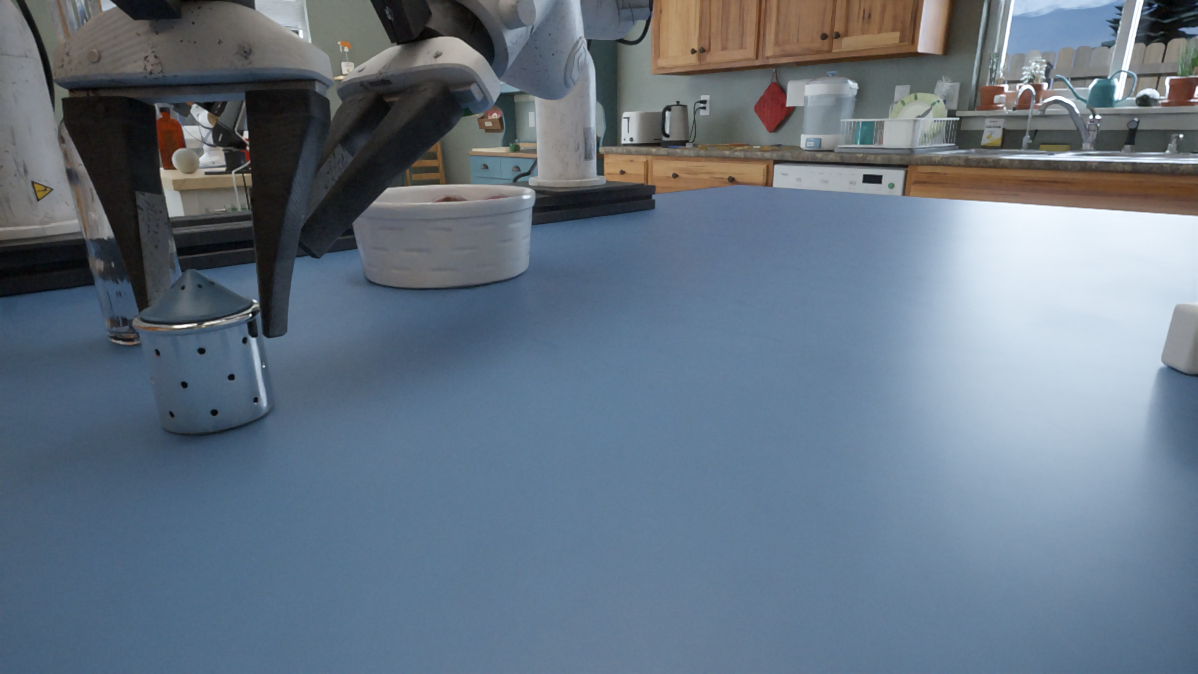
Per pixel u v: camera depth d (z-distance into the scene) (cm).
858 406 33.2
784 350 41.5
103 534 23.5
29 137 58.6
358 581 20.9
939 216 98.5
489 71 37.3
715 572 21.1
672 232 86.9
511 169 478.1
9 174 57.9
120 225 31.6
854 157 265.7
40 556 22.3
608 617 19.2
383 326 47.5
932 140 269.1
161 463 28.4
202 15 29.6
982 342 42.6
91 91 31.6
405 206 54.7
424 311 51.2
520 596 20.1
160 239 32.9
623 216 102.5
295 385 36.8
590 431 30.9
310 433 31.0
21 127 58.0
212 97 31.6
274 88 31.2
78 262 60.8
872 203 115.0
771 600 19.8
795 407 33.2
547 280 61.0
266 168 30.9
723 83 378.5
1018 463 27.6
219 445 30.0
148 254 32.1
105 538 23.2
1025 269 63.1
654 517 24.1
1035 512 24.1
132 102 31.4
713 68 345.6
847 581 20.6
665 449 29.1
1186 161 193.1
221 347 30.3
